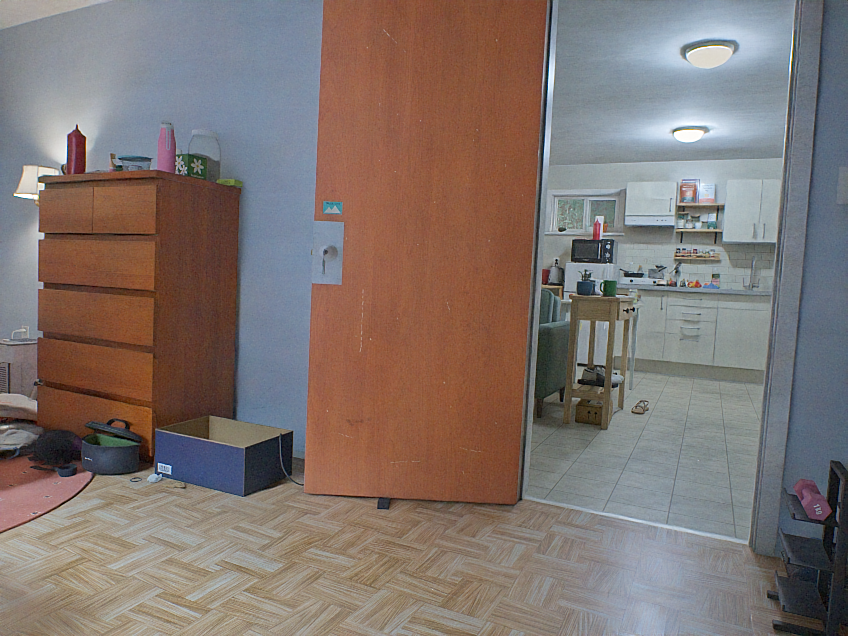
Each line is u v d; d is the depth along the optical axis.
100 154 3.258
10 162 3.631
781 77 3.806
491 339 2.195
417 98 2.139
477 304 2.186
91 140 3.287
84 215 2.570
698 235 6.363
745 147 5.657
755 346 5.656
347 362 2.206
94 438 2.472
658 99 4.400
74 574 1.576
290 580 1.615
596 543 1.951
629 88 4.198
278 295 2.750
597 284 3.995
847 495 1.404
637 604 1.578
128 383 2.485
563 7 3.031
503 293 2.183
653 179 6.538
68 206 2.616
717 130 5.132
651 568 1.790
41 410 2.762
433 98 2.138
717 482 2.649
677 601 1.601
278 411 2.777
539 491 2.426
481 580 1.670
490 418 2.214
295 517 2.040
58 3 3.245
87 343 2.632
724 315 5.764
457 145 2.149
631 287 6.094
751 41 3.296
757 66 3.650
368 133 2.149
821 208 1.816
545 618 1.491
